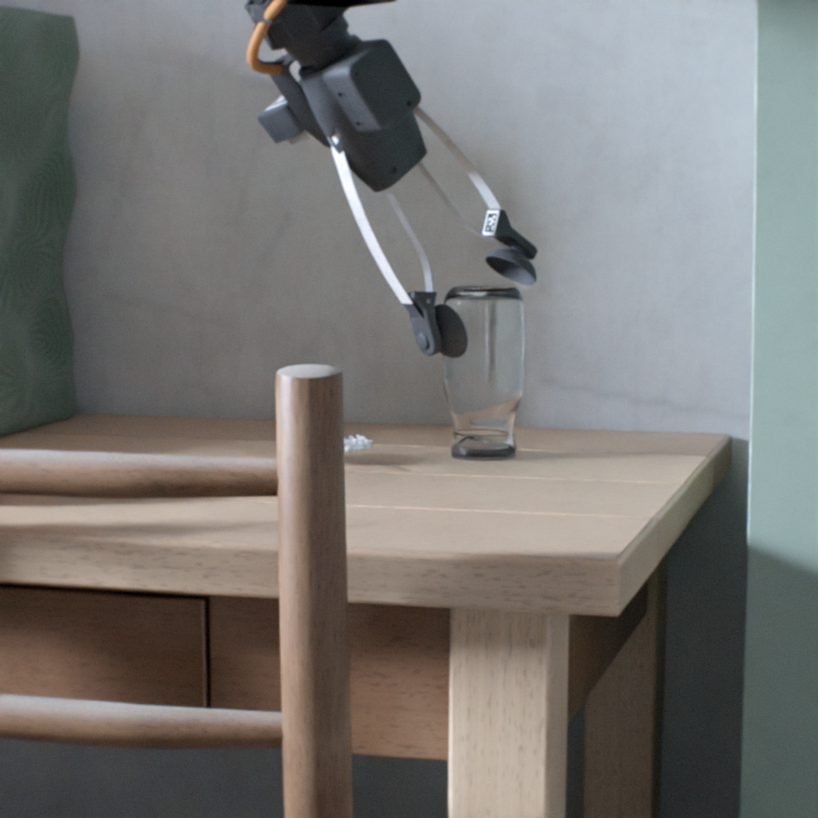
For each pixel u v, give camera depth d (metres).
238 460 1.055
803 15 1.187
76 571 1.139
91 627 1.197
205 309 1.743
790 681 1.230
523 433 1.632
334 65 1.337
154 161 1.743
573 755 1.705
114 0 1.736
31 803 1.839
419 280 1.696
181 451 1.511
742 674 1.662
